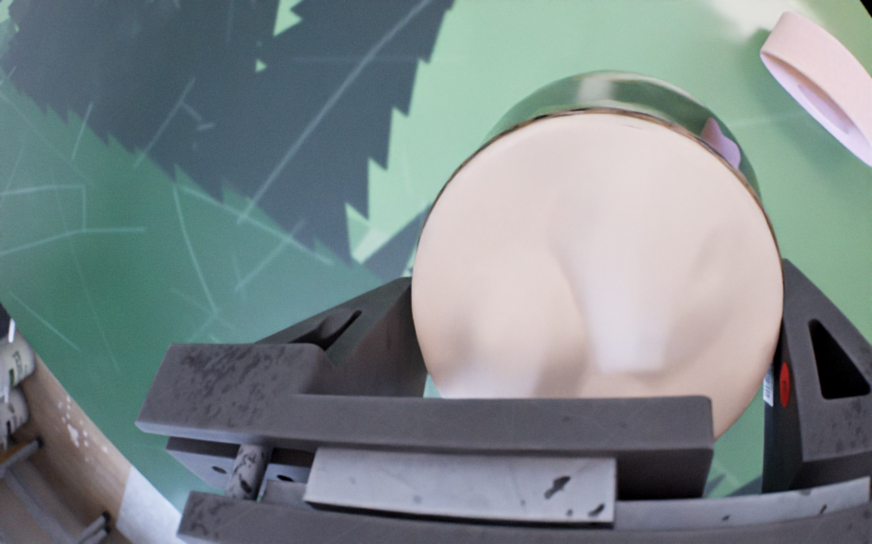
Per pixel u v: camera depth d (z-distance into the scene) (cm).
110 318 39.9
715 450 28.2
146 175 35.0
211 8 30.1
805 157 22.7
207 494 8.0
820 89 16.4
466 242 11.5
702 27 22.7
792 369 9.2
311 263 32.8
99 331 40.8
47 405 187.1
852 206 22.4
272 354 9.4
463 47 26.6
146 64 32.6
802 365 9.1
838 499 5.9
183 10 30.7
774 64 19.3
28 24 35.6
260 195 32.6
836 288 23.8
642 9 23.4
